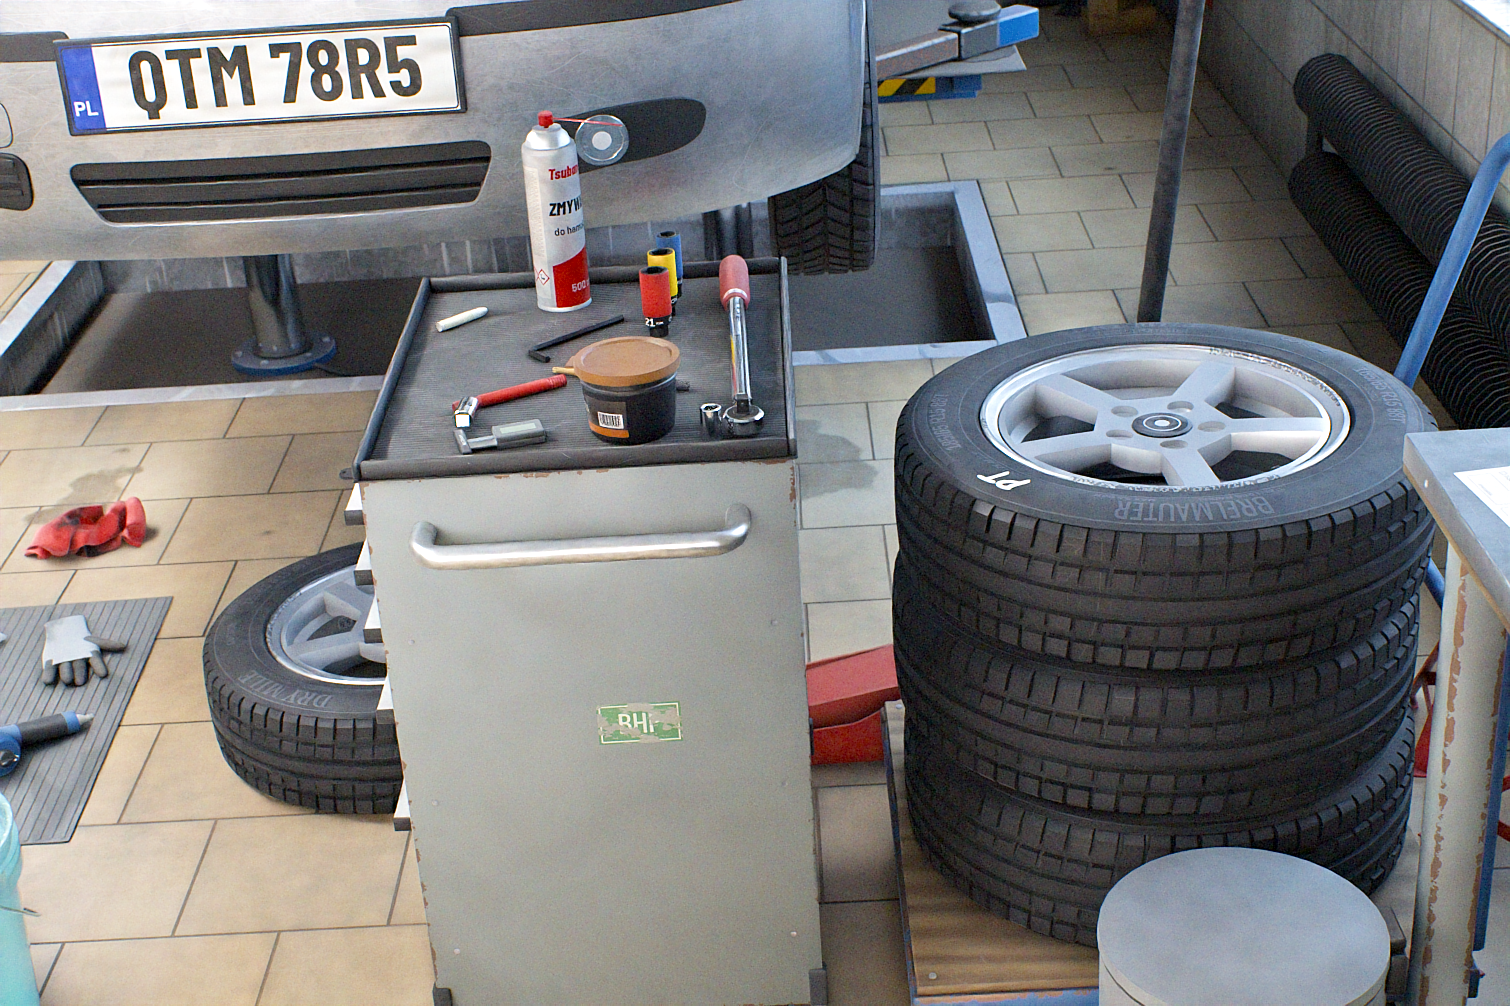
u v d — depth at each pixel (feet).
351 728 10.123
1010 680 7.791
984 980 8.051
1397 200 13.172
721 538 7.007
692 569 7.309
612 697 7.531
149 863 10.186
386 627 7.406
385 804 10.300
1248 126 19.618
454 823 7.763
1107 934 7.081
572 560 7.024
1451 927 7.311
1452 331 12.730
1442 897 7.256
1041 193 18.321
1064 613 7.503
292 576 11.411
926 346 15.397
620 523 7.232
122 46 9.391
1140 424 8.138
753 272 8.692
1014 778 7.933
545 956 8.026
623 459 7.113
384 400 7.623
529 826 7.769
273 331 17.035
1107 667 7.655
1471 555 6.175
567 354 8.036
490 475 7.138
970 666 7.884
